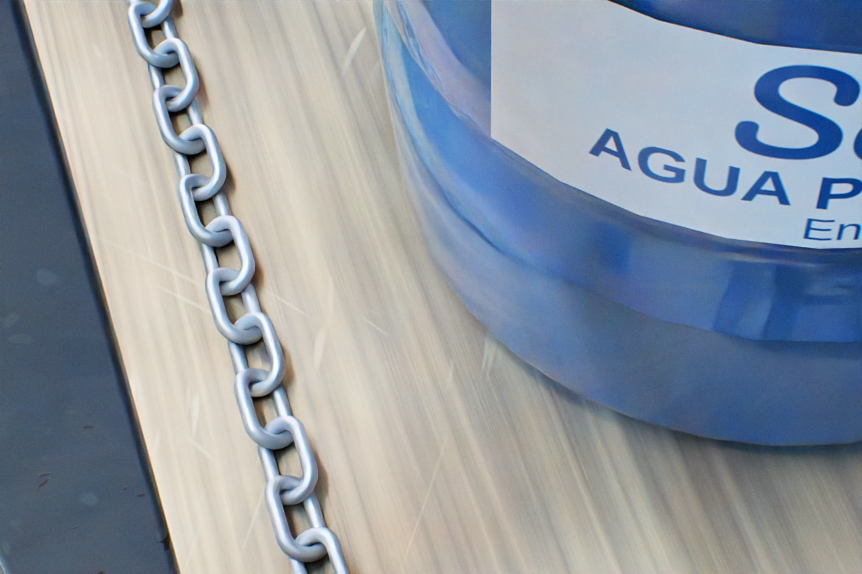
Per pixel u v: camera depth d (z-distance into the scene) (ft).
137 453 1.380
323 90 2.569
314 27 2.627
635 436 2.278
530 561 2.197
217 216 2.465
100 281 1.294
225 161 2.511
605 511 2.227
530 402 2.306
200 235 2.409
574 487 2.245
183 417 2.310
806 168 1.781
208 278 2.368
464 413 2.301
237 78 2.584
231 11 2.647
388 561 2.202
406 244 2.433
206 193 2.454
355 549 2.211
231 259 2.429
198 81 2.541
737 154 1.781
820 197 1.810
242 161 2.510
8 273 1.187
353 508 2.239
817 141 1.749
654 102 1.764
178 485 2.262
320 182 2.489
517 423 2.292
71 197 1.150
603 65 1.761
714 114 1.750
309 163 2.505
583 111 1.824
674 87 1.740
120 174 2.505
